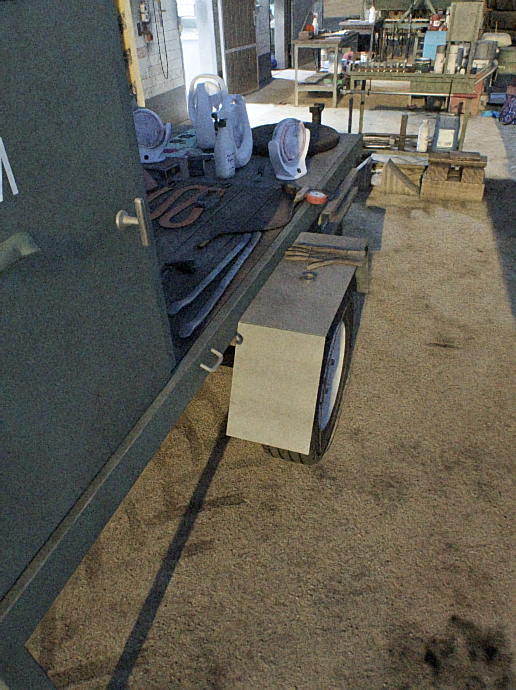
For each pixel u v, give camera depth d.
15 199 0.598
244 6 6.908
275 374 1.339
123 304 0.855
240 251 1.551
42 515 0.748
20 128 0.585
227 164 2.076
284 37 9.264
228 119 2.024
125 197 0.806
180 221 1.768
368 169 3.945
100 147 0.726
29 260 0.637
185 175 2.179
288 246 1.680
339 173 2.247
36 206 0.632
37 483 0.726
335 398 1.899
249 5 7.006
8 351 0.630
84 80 0.670
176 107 6.091
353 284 1.984
